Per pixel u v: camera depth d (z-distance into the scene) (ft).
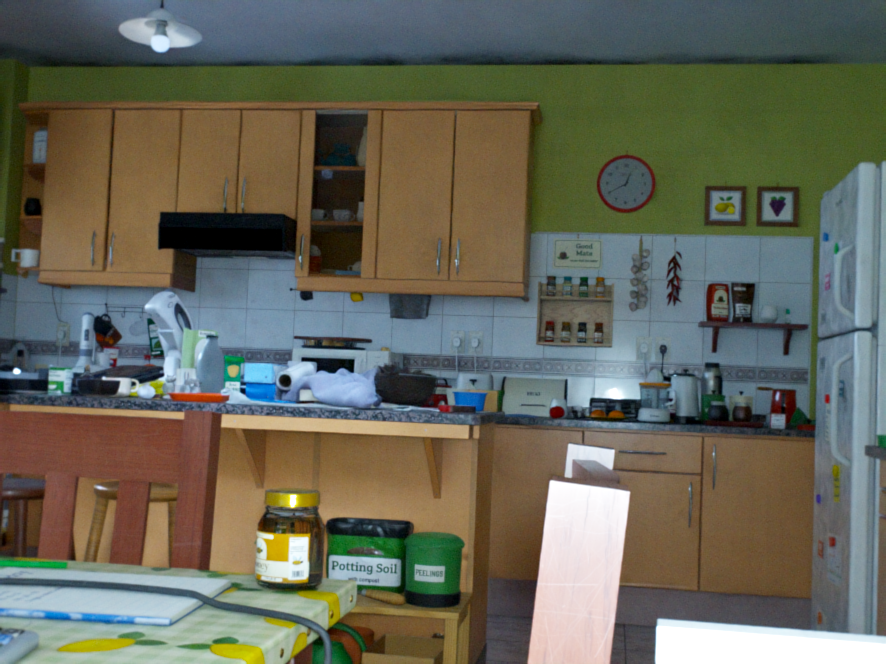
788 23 15.205
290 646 3.080
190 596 3.321
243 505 11.358
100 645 2.796
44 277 17.628
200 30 16.560
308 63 18.030
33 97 18.882
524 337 17.367
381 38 16.590
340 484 11.218
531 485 15.344
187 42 13.708
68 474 4.559
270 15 15.752
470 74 17.760
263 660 2.840
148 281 17.354
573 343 16.964
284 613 3.169
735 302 16.652
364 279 16.878
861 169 10.361
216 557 11.370
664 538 15.034
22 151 18.783
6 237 18.379
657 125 17.267
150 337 18.163
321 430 10.378
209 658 2.711
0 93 18.465
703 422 15.457
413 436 10.246
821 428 11.790
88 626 3.001
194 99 18.442
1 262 18.004
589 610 1.613
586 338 17.063
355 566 10.120
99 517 9.340
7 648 2.569
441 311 17.587
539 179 17.497
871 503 10.211
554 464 15.313
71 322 18.519
